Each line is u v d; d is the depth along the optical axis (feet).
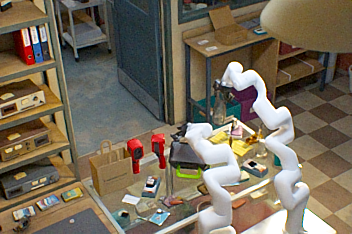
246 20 16.249
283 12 3.886
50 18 11.222
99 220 8.661
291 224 8.833
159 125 16.627
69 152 14.822
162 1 14.390
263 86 8.504
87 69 20.018
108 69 19.988
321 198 13.575
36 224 8.618
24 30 11.188
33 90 12.224
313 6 3.729
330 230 9.058
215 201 7.442
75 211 8.866
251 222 10.745
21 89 12.274
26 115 12.047
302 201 8.460
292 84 18.740
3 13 11.354
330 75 18.562
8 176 13.253
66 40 20.839
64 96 12.338
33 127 12.940
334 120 16.696
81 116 17.164
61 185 13.549
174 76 15.724
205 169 9.494
